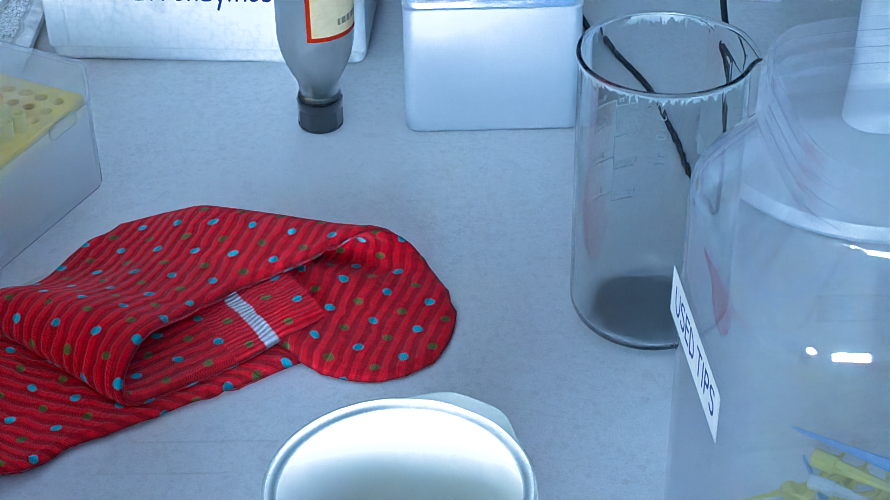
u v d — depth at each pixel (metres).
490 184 0.813
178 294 0.716
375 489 0.557
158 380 0.683
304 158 0.833
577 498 0.640
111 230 0.777
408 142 0.844
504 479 0.532
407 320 0.721
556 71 0.831
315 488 0.542
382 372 0.694
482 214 0.792
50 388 0.688
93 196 0.808
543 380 0.696
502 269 0.757
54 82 0.896
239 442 0.668
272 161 0.831
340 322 0.716
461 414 0.539
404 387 0.693
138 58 0.912
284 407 0.684
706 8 0.953
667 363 0.703
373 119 0.862
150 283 0.726
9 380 0.689
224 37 0.900
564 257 0.764
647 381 0.694
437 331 0.715
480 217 0.790
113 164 0.831
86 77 0.899
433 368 0.703
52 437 0.664
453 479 0.551
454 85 0.834
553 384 0.694
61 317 0.692
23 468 0.649
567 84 0.836
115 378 0.669
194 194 0.809
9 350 0.707
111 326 0.684
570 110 0.844
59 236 0.782
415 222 0.788
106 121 0.863
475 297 0.741
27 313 0.698
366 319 0.720
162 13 0.894
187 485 0.648
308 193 0.808
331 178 0.818
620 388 0.691
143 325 0.683
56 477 0.653
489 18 0.814
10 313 0.701
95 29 0.902
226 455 0.662
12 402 0.680
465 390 0.691
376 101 0.876
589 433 0.669
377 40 0.928
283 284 0.726
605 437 0.667
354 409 0.541
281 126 0.857
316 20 0.806
